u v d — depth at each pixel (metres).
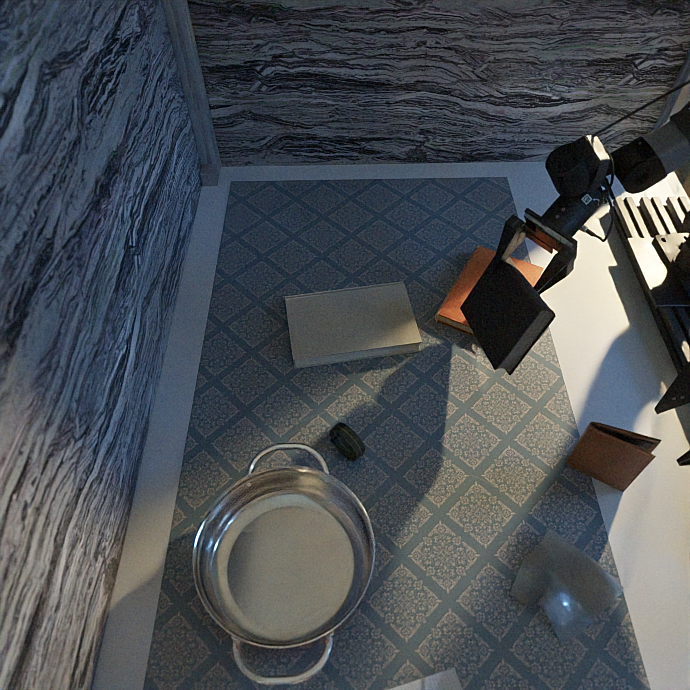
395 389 1.076
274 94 1.337
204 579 0.853
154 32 1.096
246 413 1.049
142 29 1.030
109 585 0.857
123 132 0.935
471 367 1.103
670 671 0.796
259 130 1.409
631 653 0.809
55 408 0.706
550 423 1.028
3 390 0.600
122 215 0.927
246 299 1.214
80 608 0.764
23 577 0.632
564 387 1.073
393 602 0.854
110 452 0.867
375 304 1.160
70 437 0.743
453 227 1.337
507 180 1.437
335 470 0.980
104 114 0.862
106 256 0.863
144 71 1.038
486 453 0.995
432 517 0.929
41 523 0.671
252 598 0.857
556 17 1.209
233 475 0.978
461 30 1.228
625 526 0.917
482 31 1.230
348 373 1.098
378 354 1.119
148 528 0.926
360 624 0.837
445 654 0.812
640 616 0.838
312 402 1.061
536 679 0.792
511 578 0.872
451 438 1.013
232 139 1.428
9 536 0.607
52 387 0.700
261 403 1.062
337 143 1.438
